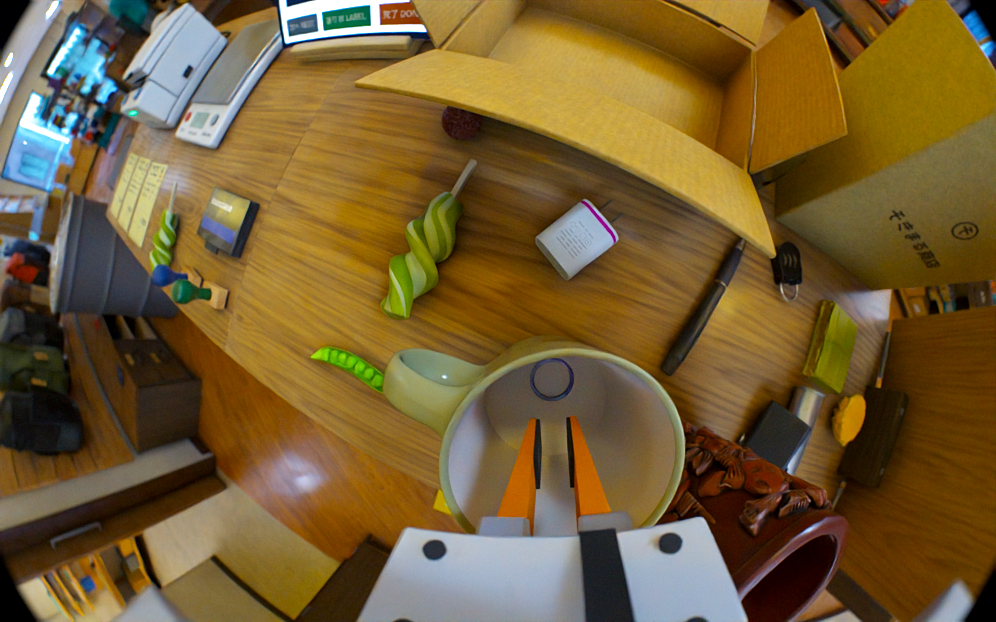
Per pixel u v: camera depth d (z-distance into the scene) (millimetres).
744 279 215
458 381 196
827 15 706
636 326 221
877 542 88
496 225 234
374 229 242
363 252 242
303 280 246
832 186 135
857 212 130
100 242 616
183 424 1082
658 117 224
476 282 233
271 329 247
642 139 134
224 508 1167
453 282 234
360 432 234
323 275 244
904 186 74
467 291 233
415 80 135
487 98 130
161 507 699
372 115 250
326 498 1112
